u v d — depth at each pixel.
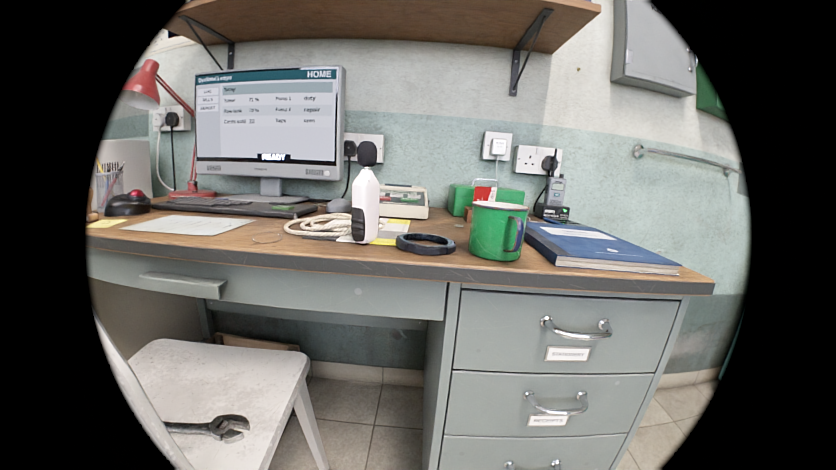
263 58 0.891
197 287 0.420
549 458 0.519
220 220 0.560
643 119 0.902
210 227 0.498
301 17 0.725
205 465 0.355
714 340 1.106
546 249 0.456
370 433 0.933
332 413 1.001
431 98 0.913
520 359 0.463
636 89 0.879
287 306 0.451
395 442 0.906
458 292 0.437
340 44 0.878
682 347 1.114
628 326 0.444
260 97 0.772
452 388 0.480
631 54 0.776
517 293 0.438
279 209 0.647
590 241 0.522
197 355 0.599
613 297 0.441
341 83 0.750
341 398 1.077
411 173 0.973
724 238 0.991
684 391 1.126
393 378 1.167
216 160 0.829
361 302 0.445
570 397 0.481
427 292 0.438
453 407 0.490
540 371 0.468
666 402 1.074
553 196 0.883
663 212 0.977
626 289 0.396
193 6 0.584
